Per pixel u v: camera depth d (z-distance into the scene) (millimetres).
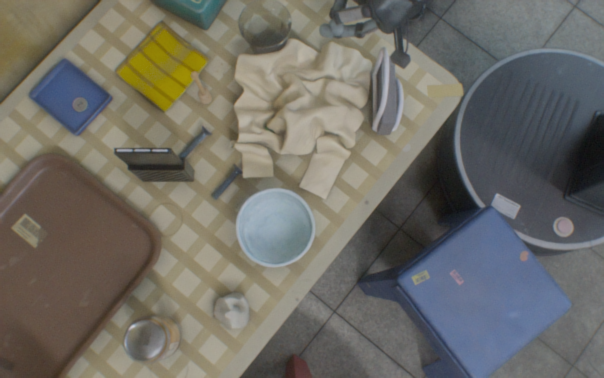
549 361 1635
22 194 967
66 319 929
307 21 1038
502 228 1272
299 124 918
